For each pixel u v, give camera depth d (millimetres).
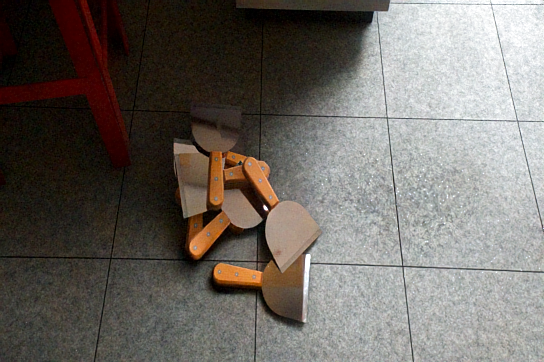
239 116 1212
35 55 1371
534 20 1452
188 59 1377
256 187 1147
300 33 1422
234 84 1345
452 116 1313
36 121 1285
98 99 1094
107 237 1158
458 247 1163
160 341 1063
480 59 1392
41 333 1068
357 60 1385
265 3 1324
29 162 1236
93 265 1130
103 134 1160
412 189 1223
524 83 1360
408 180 1233
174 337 1067
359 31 1428
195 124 1184
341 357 1056
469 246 1164
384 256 1150
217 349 1058
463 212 1200
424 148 1271
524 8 1471
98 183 1215
